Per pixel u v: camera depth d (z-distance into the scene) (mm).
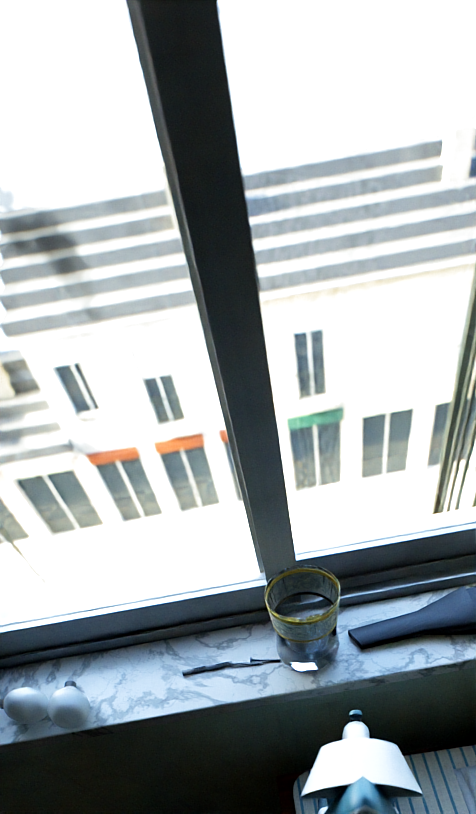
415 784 340
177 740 601
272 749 672
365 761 334
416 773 579
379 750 348
